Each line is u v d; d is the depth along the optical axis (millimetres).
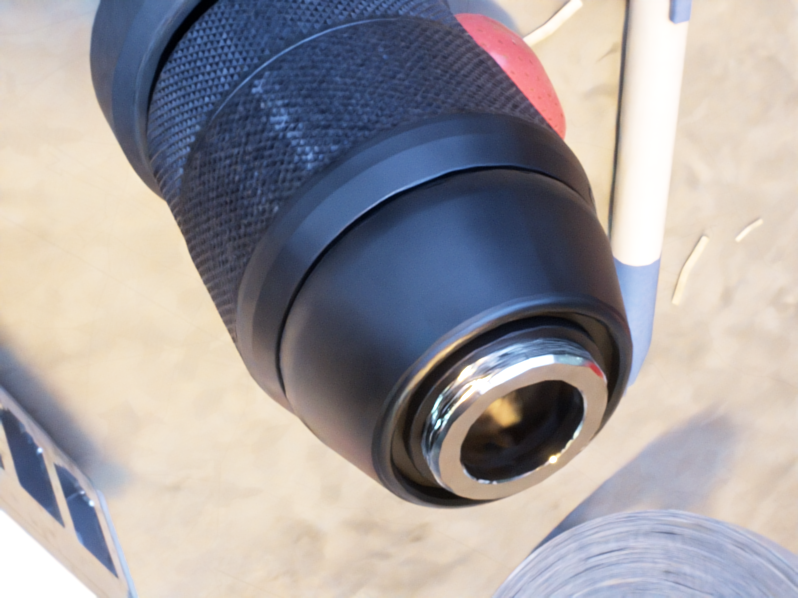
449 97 136
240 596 301
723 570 299
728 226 289
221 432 264
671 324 303
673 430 332
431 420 128
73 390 241
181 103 152
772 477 367
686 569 306
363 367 127
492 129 135
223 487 275
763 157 280
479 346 125
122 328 237
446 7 164
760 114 271
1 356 230
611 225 273
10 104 200
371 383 126
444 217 127
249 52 147
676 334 307
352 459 135
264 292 134
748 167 280
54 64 199
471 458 137
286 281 133
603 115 253
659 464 339
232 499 279
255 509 284
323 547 303
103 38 167
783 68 265
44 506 252
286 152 136
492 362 125
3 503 196
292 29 147
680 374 318
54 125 205
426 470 134
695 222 284
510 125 136
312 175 132
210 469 270
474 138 133
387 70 139
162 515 273
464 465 133
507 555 337
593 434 141
